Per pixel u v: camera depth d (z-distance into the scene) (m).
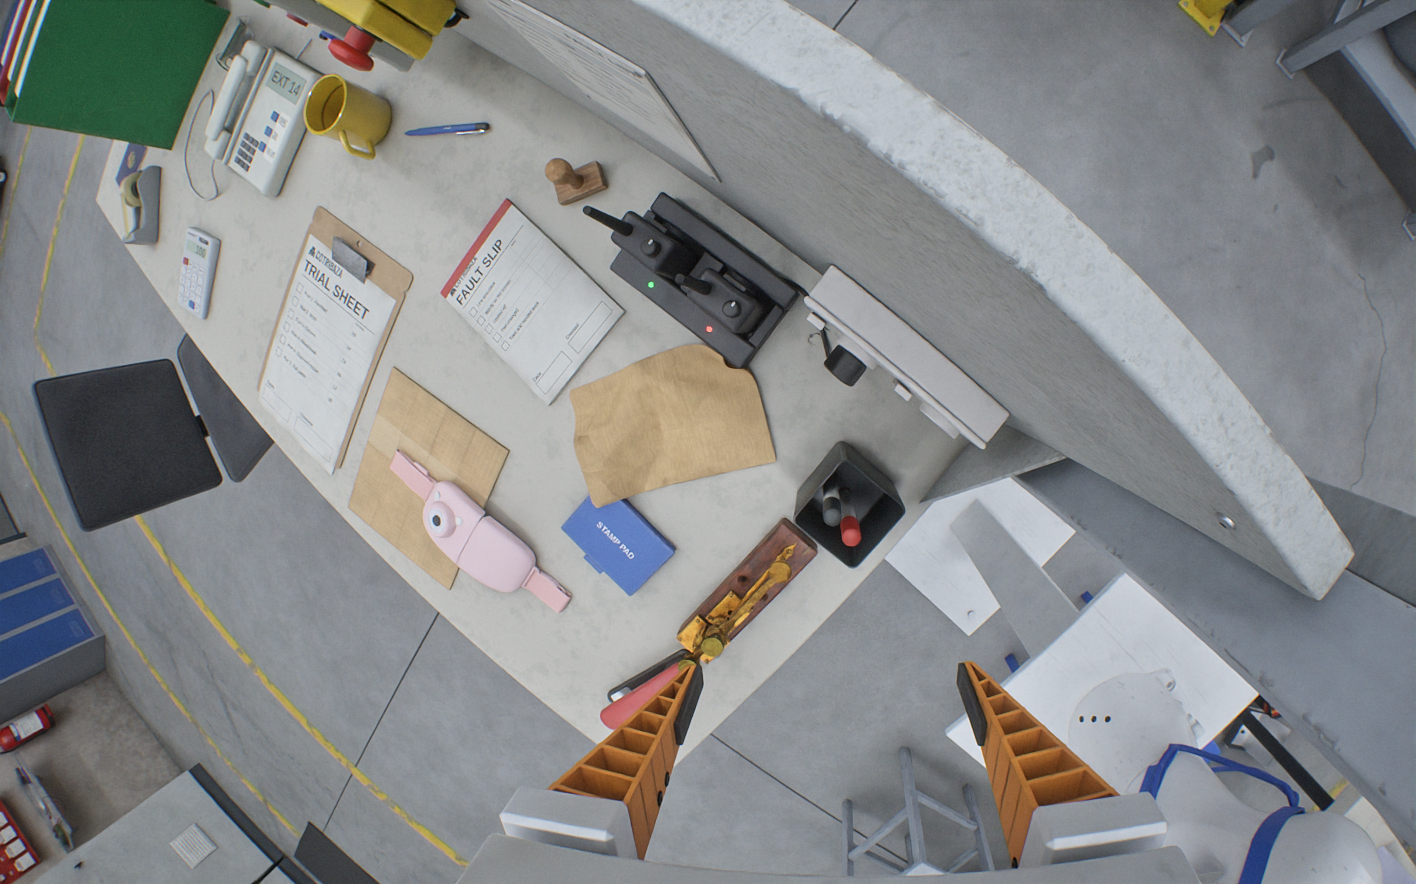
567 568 0.715
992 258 0.155
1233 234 1.097
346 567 1.829
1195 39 1.013
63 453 0.892
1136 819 0.081
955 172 0.143
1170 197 1.123
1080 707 0.594
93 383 1.013
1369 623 0.125
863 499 0.621
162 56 0.619
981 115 1.193
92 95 0.548
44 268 2.100
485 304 0.664
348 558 1.819
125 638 2.454
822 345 0.604
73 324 2.074
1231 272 1.117
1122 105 1.106
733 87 0.178
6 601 2.073
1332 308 1.051
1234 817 0.336
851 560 0.557
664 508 0.673
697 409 0.629
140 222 0.769
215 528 1.987
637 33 0.183
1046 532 1.332
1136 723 0.512
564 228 0.635
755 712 1.601
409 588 1.778
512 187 0.638
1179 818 0.380
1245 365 1.149
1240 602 0.191
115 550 2.288
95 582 2.444
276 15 0.660
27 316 2.229
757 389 0.620
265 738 2.215
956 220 0.150
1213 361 0.136
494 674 1.770
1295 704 0.138
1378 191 0.942
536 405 0.682
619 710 0.673
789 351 0.612
